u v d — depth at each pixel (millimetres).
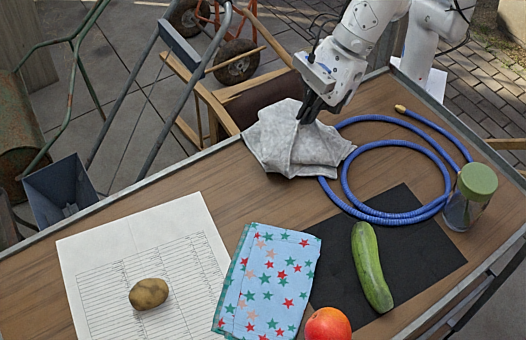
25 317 729
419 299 775
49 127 2210
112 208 882
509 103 2395
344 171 935
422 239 852
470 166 798
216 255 825
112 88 2390
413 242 848
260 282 786
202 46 2618
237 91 1775
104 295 767
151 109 2291
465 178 781
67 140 2155
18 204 1911
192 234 851
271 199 904
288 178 937
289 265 806
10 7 1970
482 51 2690
